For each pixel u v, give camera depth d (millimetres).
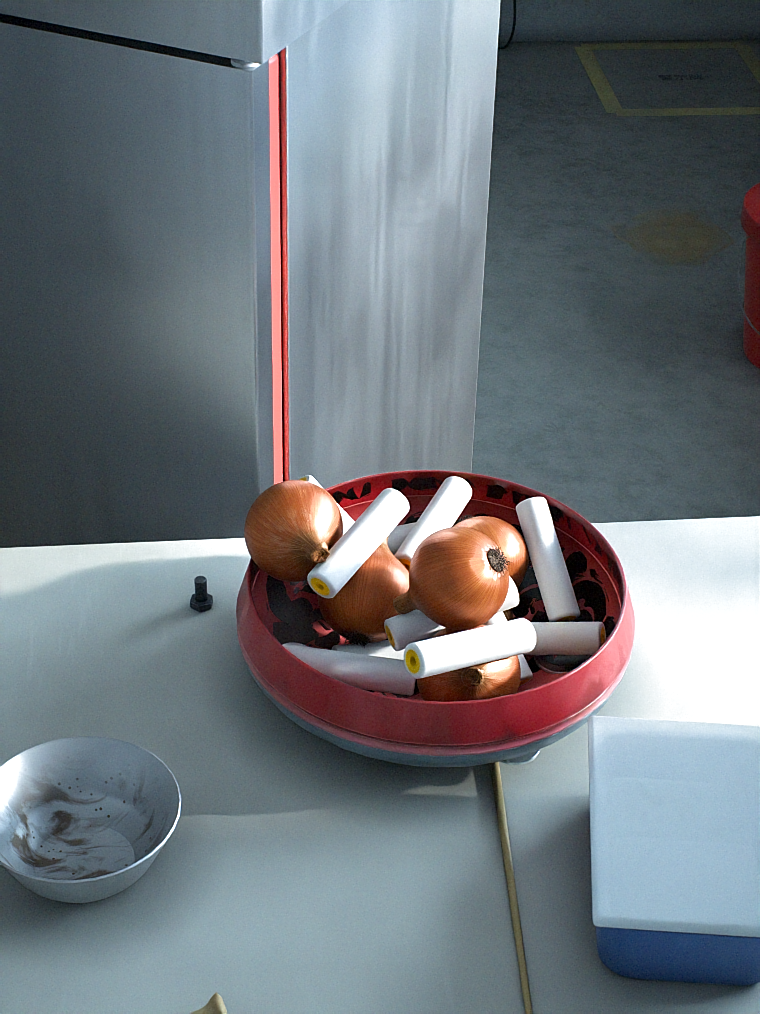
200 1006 1141
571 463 2966
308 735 1346
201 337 1541
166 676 1396
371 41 1576
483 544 1286
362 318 1729
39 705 1366
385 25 1595
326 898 1217
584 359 3234
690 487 2919
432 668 1247
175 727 1350
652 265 3529
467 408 2111
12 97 1489
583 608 1426
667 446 3014
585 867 1245
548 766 1325
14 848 1221
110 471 1672
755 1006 1151
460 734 1252
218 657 1416
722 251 3584
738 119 4111
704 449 3009
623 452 2996
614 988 1160
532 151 3942
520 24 4437
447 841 1262
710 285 3469
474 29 1804
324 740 1342
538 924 1203
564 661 1389
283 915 1204
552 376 3185
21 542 1776
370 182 1658
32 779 1245
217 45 1375
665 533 1562
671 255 3562
